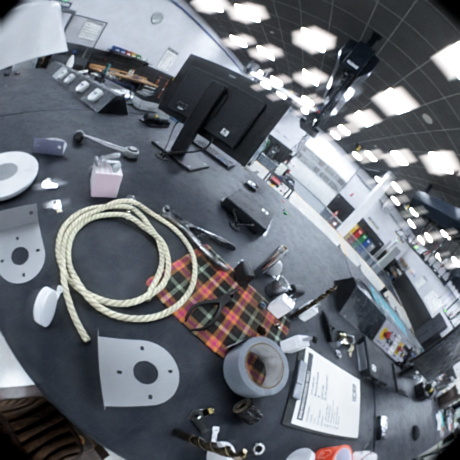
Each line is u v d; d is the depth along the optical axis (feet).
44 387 0.277
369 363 1.315
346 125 20.350
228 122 2.210
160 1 6.919
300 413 0.754
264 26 9.275
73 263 0.766
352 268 3.868
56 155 1.127
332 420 0.750
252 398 0.762
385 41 3.563
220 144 2.440
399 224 33.837
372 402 1.009
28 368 0.278
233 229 1.981
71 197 1.013
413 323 21.084
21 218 0.602
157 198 1.612
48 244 0.712
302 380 0.944
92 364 0.505
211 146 4.078
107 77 6.950
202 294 1.162
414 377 1.820
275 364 0.915
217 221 1.914
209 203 2.088
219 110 2.183
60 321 0.534
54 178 0.989
